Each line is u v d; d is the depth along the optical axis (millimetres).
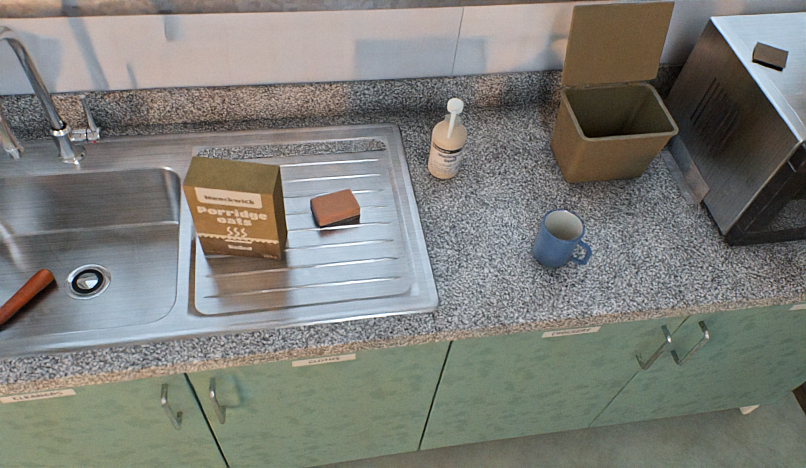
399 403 1466
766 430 2049
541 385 1517
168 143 1379
